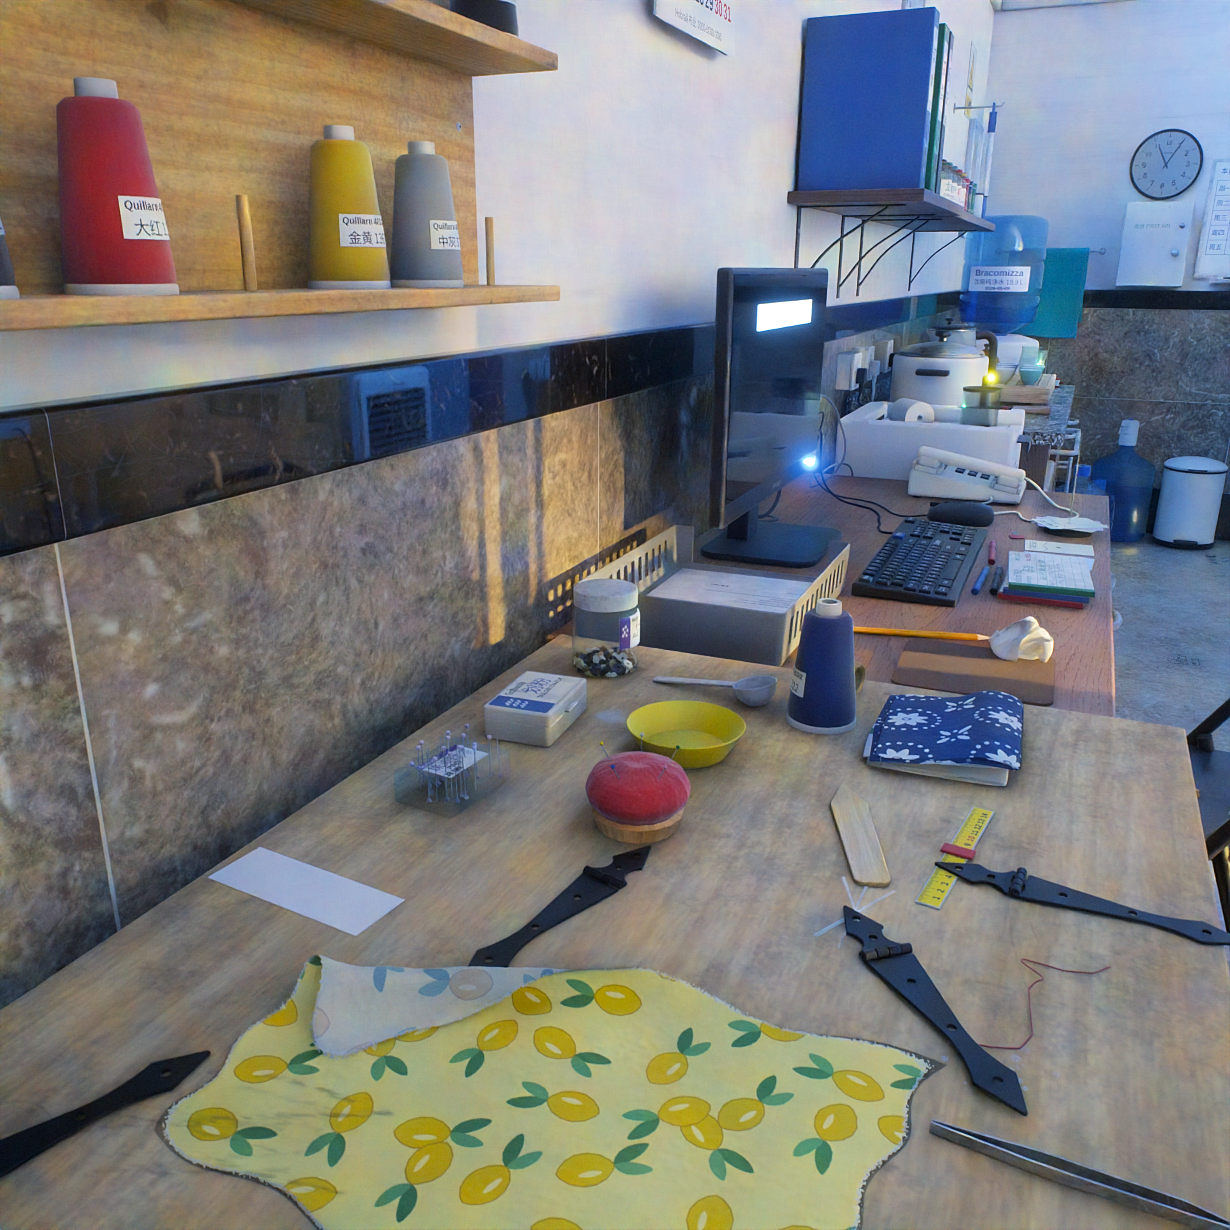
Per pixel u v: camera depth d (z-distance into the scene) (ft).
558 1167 1.572
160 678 2.411
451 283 2.874
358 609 3.063
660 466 5.150
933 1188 1.541
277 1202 1.513
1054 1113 1.680
